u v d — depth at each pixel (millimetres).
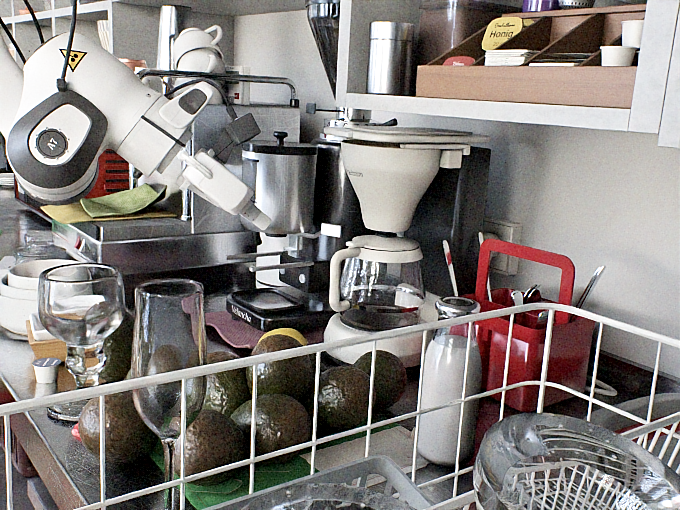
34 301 1047
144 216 1371
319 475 407
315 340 1112
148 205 1412
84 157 813
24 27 2347
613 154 989
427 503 405
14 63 902
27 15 2193
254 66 1741
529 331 877
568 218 1056
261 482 712
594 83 672
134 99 840
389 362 867
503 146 1142
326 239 1154
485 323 929
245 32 1761
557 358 912
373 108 917
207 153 829
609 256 1007
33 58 814
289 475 727
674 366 945
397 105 880
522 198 1120
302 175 1078
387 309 989
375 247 989
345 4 945
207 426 666
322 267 1149
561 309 605
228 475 677
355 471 425
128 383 405
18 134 793
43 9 2368
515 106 735
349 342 493
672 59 601
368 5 952
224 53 1802
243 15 1756
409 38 919
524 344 886
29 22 2270
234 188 814
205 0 1482
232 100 1422
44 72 814
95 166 846
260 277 1368
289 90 1626
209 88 863
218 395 778
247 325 1163
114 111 833
